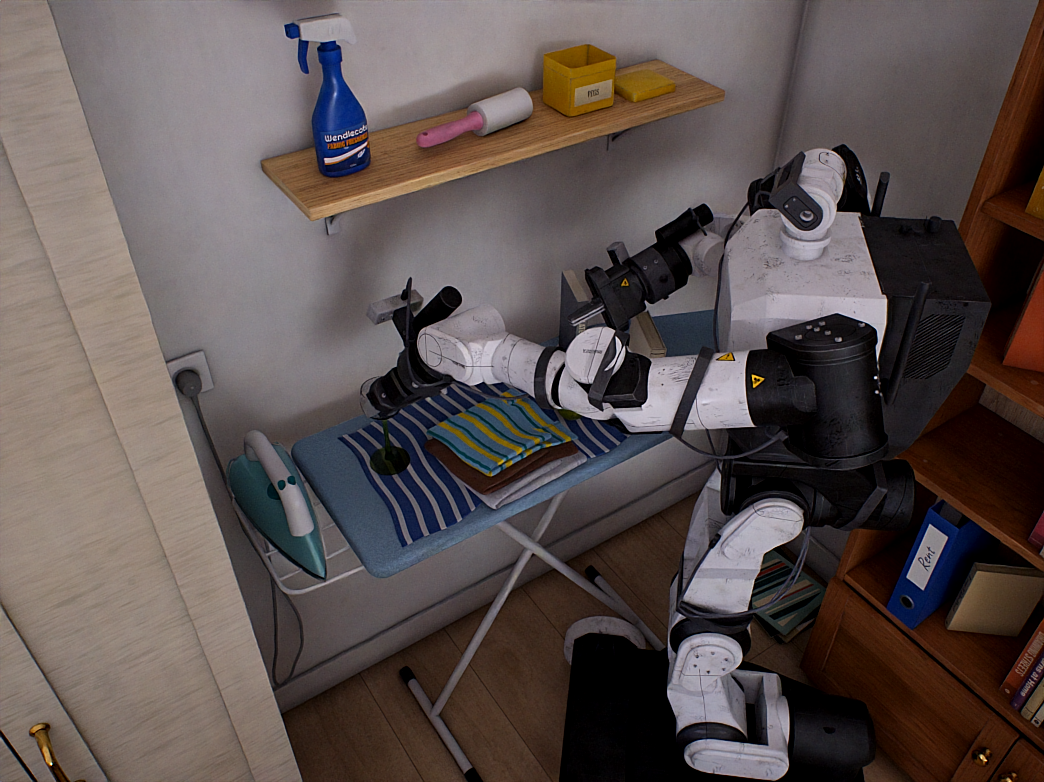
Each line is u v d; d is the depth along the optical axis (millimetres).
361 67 1402
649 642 2334
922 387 1148
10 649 905
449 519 1494
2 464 799
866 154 1892
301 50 1225
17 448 799
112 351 791
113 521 901
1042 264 1413
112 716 1051
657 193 1941
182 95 1274
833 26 1846
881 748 2122
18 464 808
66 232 713
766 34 1864
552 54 1525
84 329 765
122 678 1026
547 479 1558
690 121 1878
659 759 1924
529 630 2372
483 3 1460
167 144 1299
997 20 1565
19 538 850
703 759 1793
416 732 2151
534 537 1987
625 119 1516
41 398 786
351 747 2121
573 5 1559
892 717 1990
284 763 1288
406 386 1356
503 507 1518
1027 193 1406
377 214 1567
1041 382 1478
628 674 2052
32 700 958
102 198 714
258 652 1123
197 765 1191
